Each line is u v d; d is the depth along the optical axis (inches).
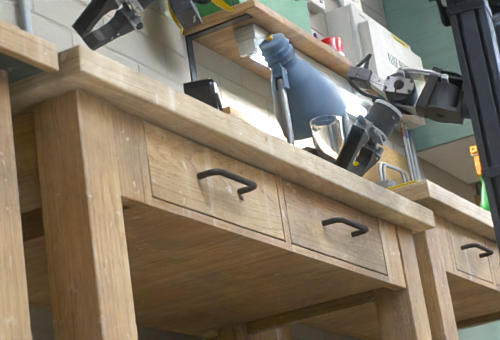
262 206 76.35
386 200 89.70
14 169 58.17
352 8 143.38
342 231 85.55
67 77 60.97
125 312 60.51
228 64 120.25
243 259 78.39
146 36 108.23
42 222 68.07
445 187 164.72
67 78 61.06
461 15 84.72
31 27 92.09
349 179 84.96
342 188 84.04
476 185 175.57
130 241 71.20
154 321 91.39
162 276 79.56
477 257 109.62
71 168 61.38
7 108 59.00
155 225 68.96
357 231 86.50
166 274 79.23
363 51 142.31
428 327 93.81
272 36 110.39
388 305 93.10
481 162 81.81
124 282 61.14
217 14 112.12
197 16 82.18
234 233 72.61
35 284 77.12
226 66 119.77
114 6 81.87
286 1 120.79
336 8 148.77
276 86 109.49
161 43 110.15
